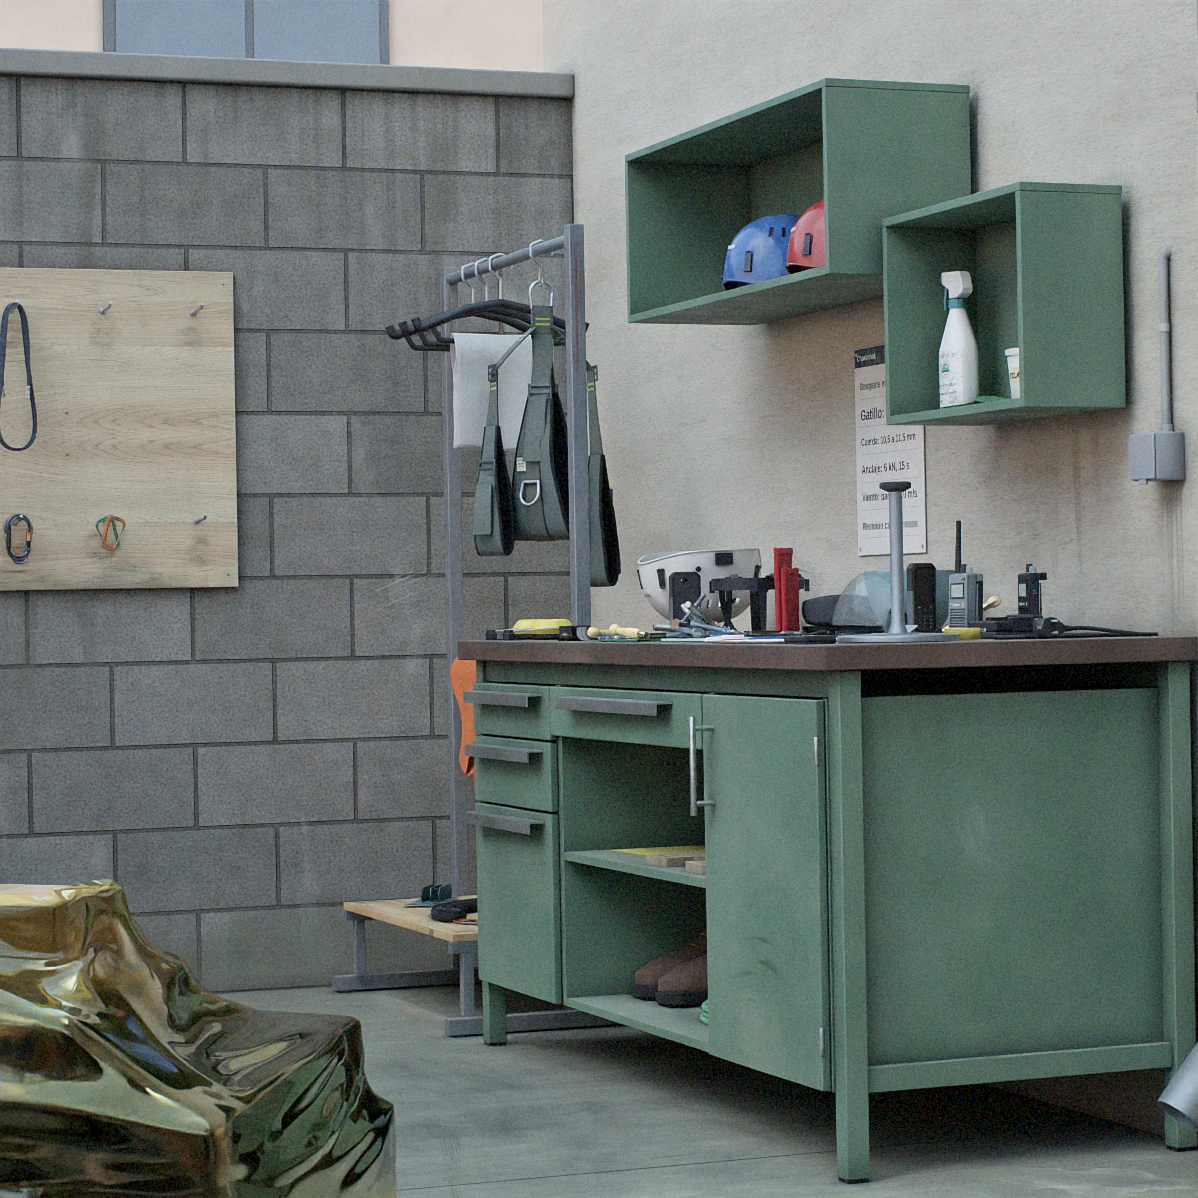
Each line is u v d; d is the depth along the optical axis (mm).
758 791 5080
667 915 6070
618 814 6035
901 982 4917
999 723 4985
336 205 7542
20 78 7263
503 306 7157
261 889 7458
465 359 7094
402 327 7172
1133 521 5274
